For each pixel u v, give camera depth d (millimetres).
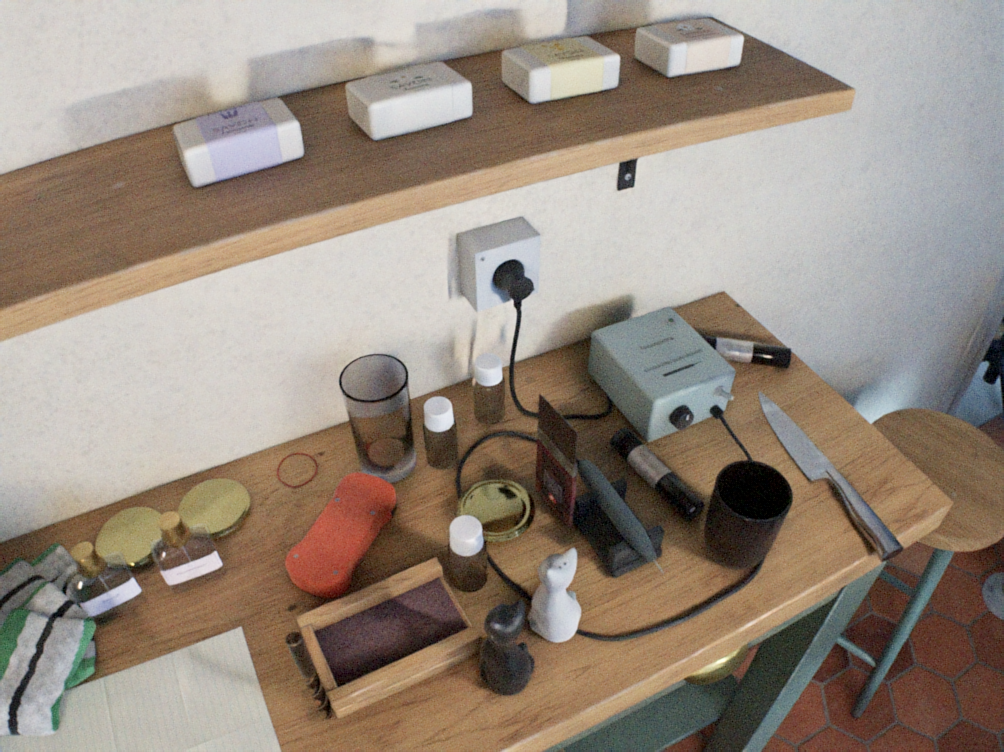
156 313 746
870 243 1242
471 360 991
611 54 635
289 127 551
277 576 793
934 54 1018
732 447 910
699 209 1004
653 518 839
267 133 545
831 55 932
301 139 563
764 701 1191
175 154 589
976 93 1122
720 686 1399
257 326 812
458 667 718
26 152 590
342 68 677
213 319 782
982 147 1225
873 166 1116
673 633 738
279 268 781
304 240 522
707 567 791
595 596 771
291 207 521
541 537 825
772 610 751
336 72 677
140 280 484
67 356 727
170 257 484
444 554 811
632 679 704
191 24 592
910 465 881
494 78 677
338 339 873
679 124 607
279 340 837
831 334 1367
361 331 881
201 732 667
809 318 1297
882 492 853
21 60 543
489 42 725
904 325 1486
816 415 945
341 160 568
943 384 1783
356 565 797
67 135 599
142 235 503
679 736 1332
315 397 912
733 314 1091
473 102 639
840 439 914
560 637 722
